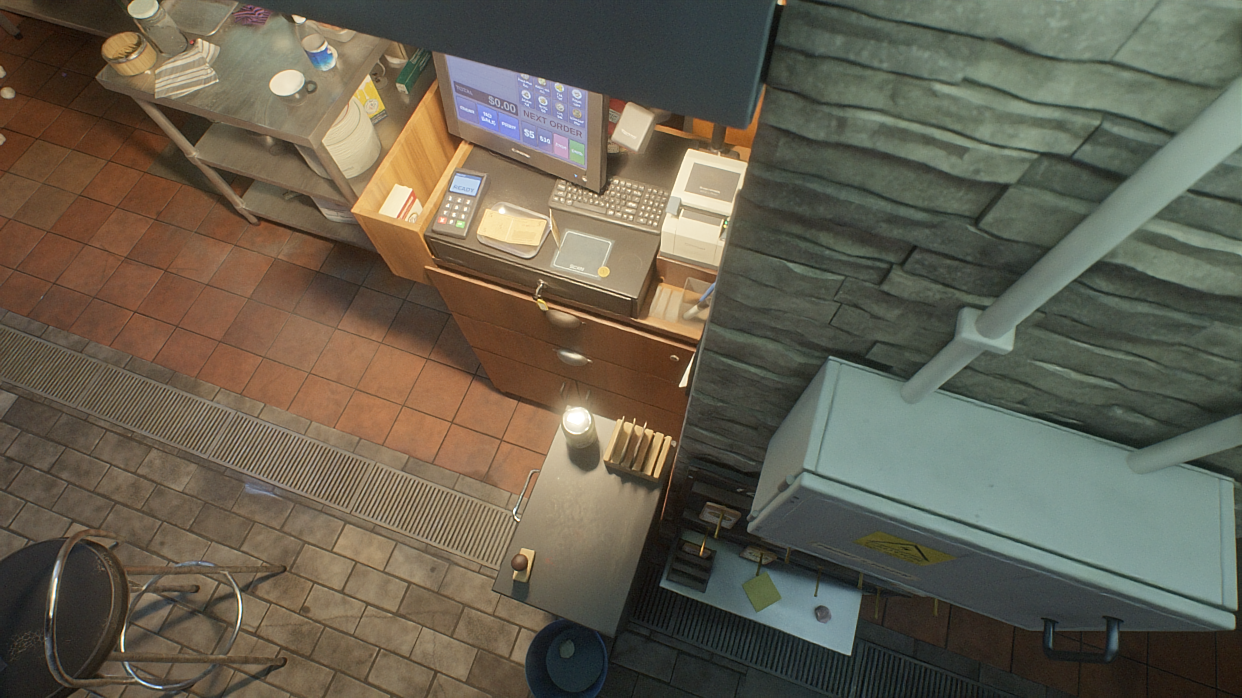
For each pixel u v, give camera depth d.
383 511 2.242
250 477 2.299
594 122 1.228
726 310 0.609
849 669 2.021
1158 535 0.533
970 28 0.293
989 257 0.418
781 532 0.753
